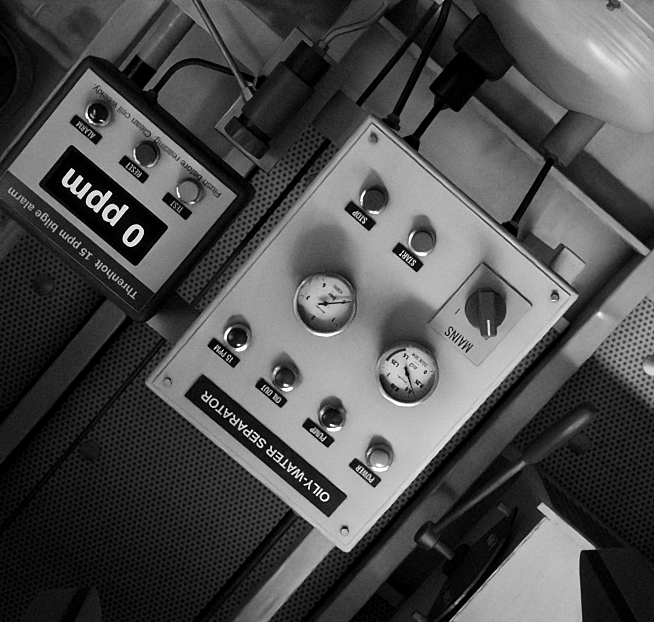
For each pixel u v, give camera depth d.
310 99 1.385
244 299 1.281
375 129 1.250
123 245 1.352
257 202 1.825
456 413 1.291
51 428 1.889
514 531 1.669
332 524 1.314
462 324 1.273
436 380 1.252
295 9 1.810
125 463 1.893
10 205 1.351
